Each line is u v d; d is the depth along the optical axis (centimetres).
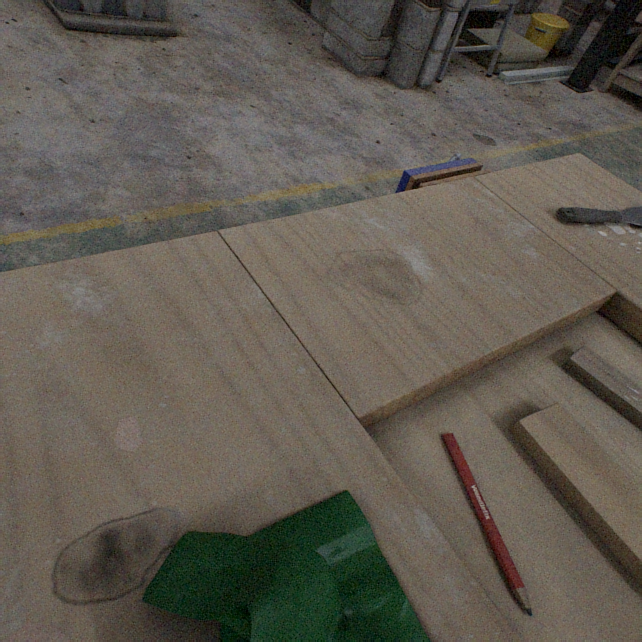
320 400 49.3
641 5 373.6
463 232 76.0
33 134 206.3
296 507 41.6
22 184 185.0
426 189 82.2
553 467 54.1
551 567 48.3
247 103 268.8
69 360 45.9
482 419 58.3
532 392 63.1
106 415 43.2
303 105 283.0
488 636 38.6
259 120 259.7
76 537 36.6
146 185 201.9
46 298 50.0
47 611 33.6
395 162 263.9
